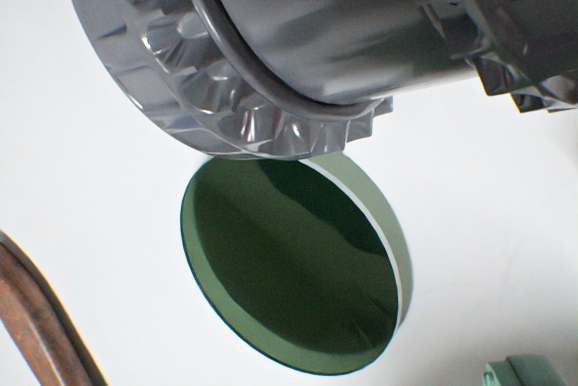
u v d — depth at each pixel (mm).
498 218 205
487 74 122
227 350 276
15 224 305
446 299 223
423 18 122
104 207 277
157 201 263
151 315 289
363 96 146
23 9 257
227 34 136
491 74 121
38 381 317
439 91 198
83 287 301
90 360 318
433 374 236
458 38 116
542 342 214
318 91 144
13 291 304
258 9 132
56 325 310
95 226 284
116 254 284
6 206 303
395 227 221
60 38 254
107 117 258
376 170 217
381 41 128
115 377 314
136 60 140
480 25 110
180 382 296
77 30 249
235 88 140
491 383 153
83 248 292
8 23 263
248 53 141
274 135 146
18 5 257
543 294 208
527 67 114
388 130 210
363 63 134
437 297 224
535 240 202
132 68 142
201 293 271
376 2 123
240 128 147
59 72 261
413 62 131
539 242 202
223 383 285
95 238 286
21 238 307
